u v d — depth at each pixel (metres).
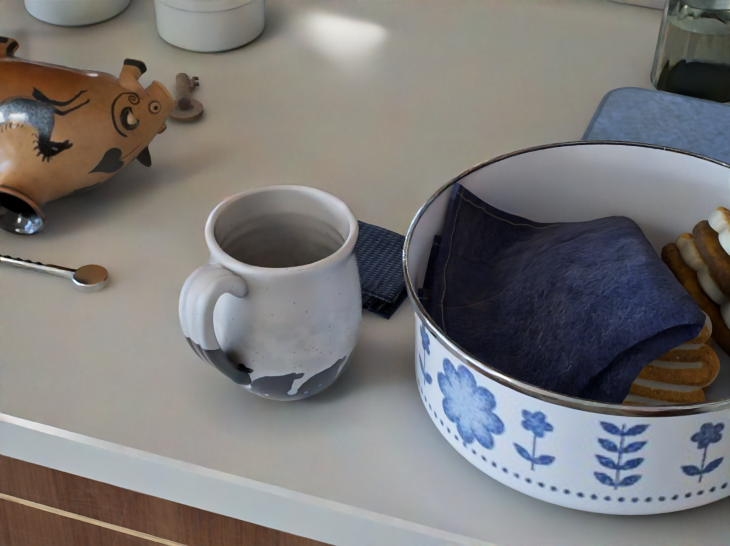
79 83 1.068
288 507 0.910
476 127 1.192
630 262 0.911
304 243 0.972
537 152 1.002
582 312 0.900
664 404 0.909
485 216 0.995
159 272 1.057
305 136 1.182
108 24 1.307
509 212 1.014
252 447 0.932
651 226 1.030
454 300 0.959
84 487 0.994
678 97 1.209
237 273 0.896
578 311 0.902
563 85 1.238
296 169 1.149
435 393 0.910
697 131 1.174
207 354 0.905
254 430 0.943
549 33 1.299
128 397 0.964
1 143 1.063
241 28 1.267
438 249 0.964
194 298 0.888
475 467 0.920
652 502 0.870
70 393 0.967
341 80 1.242
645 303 0.883
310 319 0.910
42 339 1.005
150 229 1.093
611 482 0.862
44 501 1.015
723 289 0.913
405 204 1.117
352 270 0.923
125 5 1.320
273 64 1.260
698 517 0.891
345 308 0.923
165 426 0.945
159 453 0.928
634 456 0.849
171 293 1.040
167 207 1.113
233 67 1.256
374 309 1.020
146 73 1.249
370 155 1.163
